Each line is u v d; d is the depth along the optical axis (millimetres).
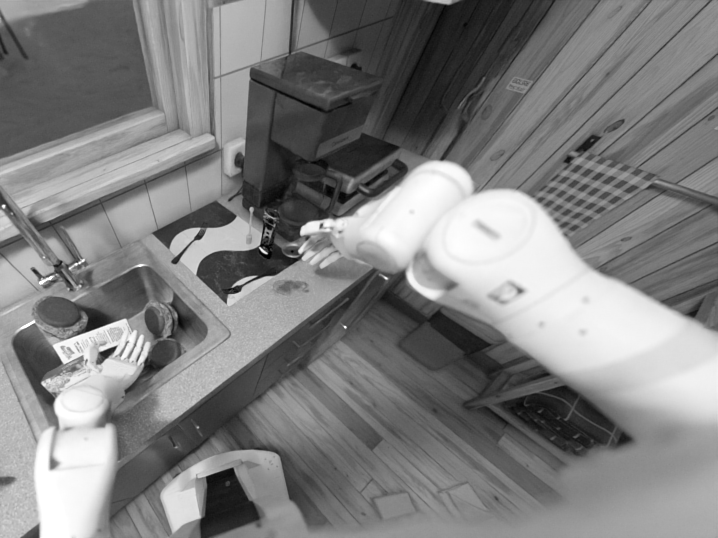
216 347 597
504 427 1365
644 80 726
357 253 331
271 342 599
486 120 987
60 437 315
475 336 1212
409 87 1098
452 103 1031
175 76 605
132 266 728
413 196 258
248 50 608
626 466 98
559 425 1140
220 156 761
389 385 1494
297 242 756
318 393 1486
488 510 1189
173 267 724
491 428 1363
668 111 725
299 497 1244
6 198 358
